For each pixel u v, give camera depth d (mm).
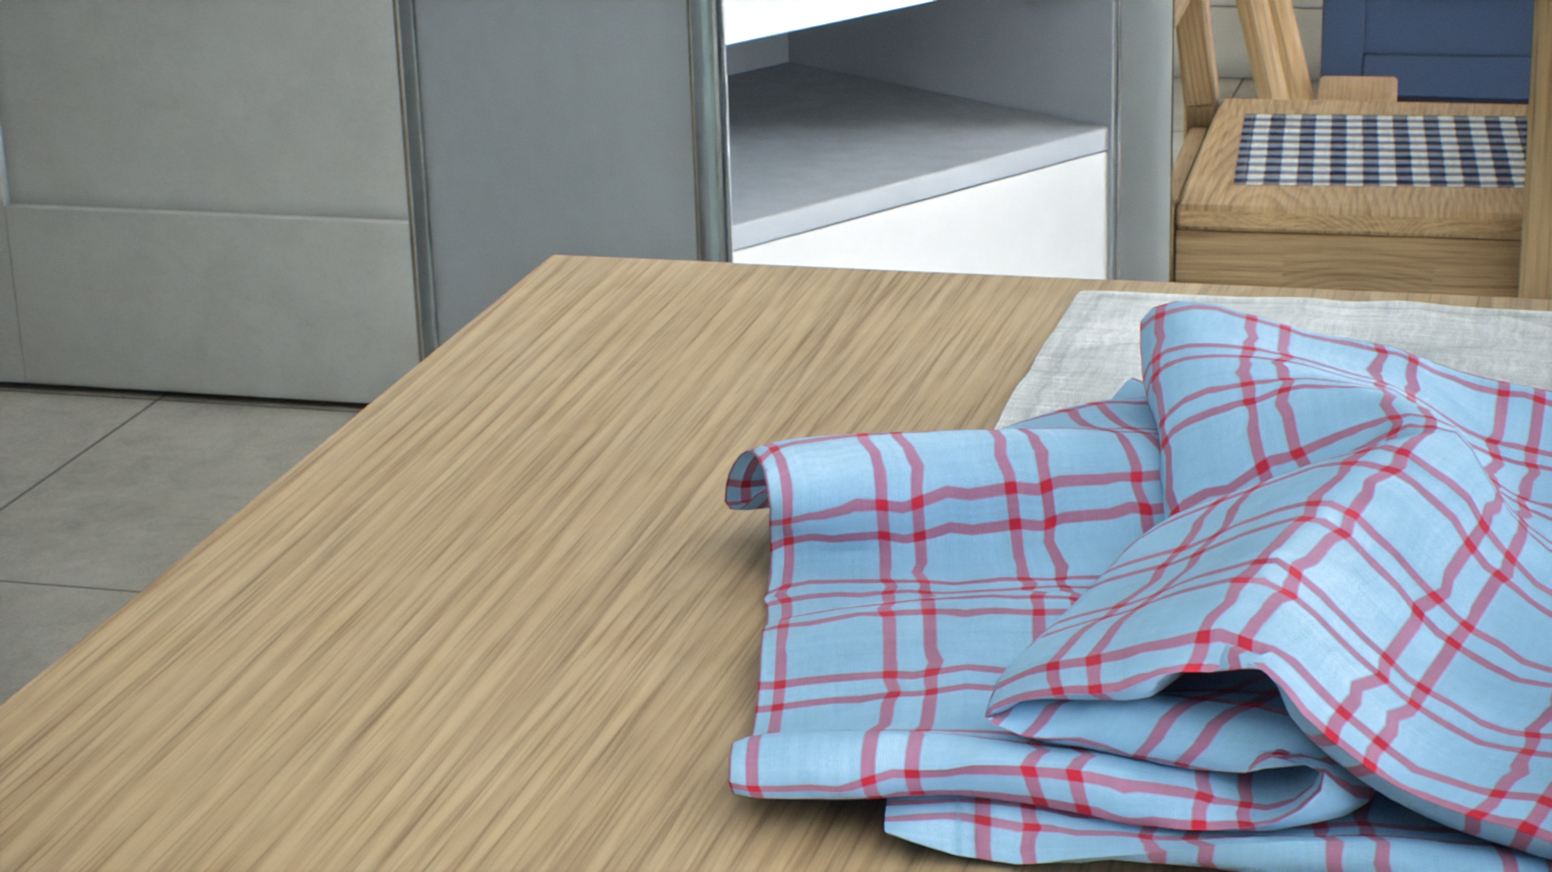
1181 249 2766
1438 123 3003
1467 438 714
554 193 2305
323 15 3589
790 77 2629
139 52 3671
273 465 3551
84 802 601
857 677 626
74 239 3767
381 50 3584
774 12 2149
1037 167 2373
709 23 2109
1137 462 705
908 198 2284
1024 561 693
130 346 3797
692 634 672
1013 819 567
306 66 3617
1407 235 2709
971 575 688
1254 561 582
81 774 613
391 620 685
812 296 918
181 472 3538
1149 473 704
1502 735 569
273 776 609
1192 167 2977
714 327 891
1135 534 697
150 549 3303
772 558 705
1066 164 2395
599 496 758
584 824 584
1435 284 2721
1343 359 734
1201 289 911
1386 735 551
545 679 651
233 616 691
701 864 567
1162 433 702
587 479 770
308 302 3708
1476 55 4658
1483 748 563
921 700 613
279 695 648
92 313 3796
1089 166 2414
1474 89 4670
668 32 2152
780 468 691
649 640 669
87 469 3559
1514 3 4617
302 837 583
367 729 630
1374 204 2725
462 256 2421
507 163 2342
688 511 746
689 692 642
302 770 612
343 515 751
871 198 2258
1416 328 862
